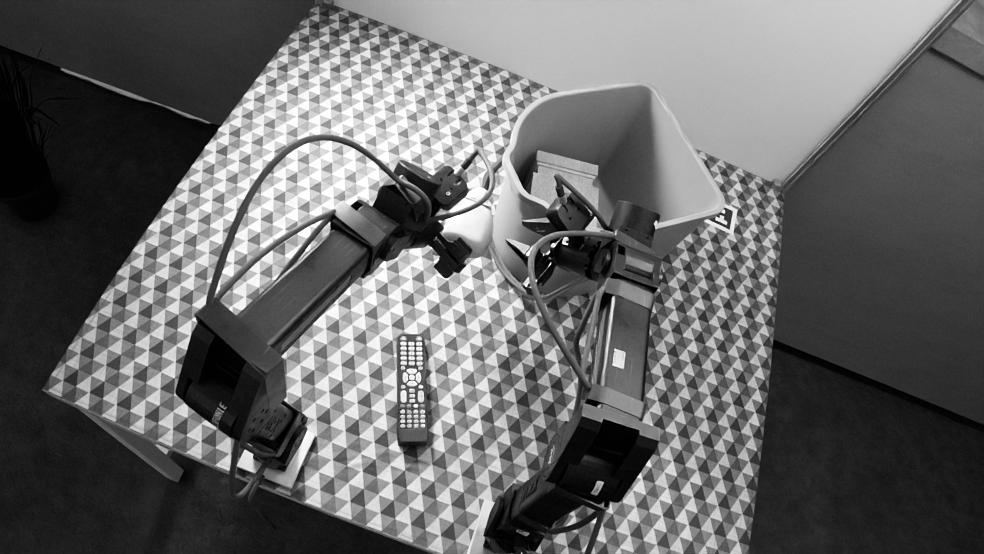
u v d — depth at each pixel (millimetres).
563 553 1009
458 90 1410
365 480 993
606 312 741
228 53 1853
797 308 2092
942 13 1030
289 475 962
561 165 1199
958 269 1704
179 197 1141
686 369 1215
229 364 624
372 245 724
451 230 1001
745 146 1440
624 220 848
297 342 1070
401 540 968
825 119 1306
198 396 618
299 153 1243
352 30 1426
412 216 813
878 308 1961
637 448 637
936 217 1577
